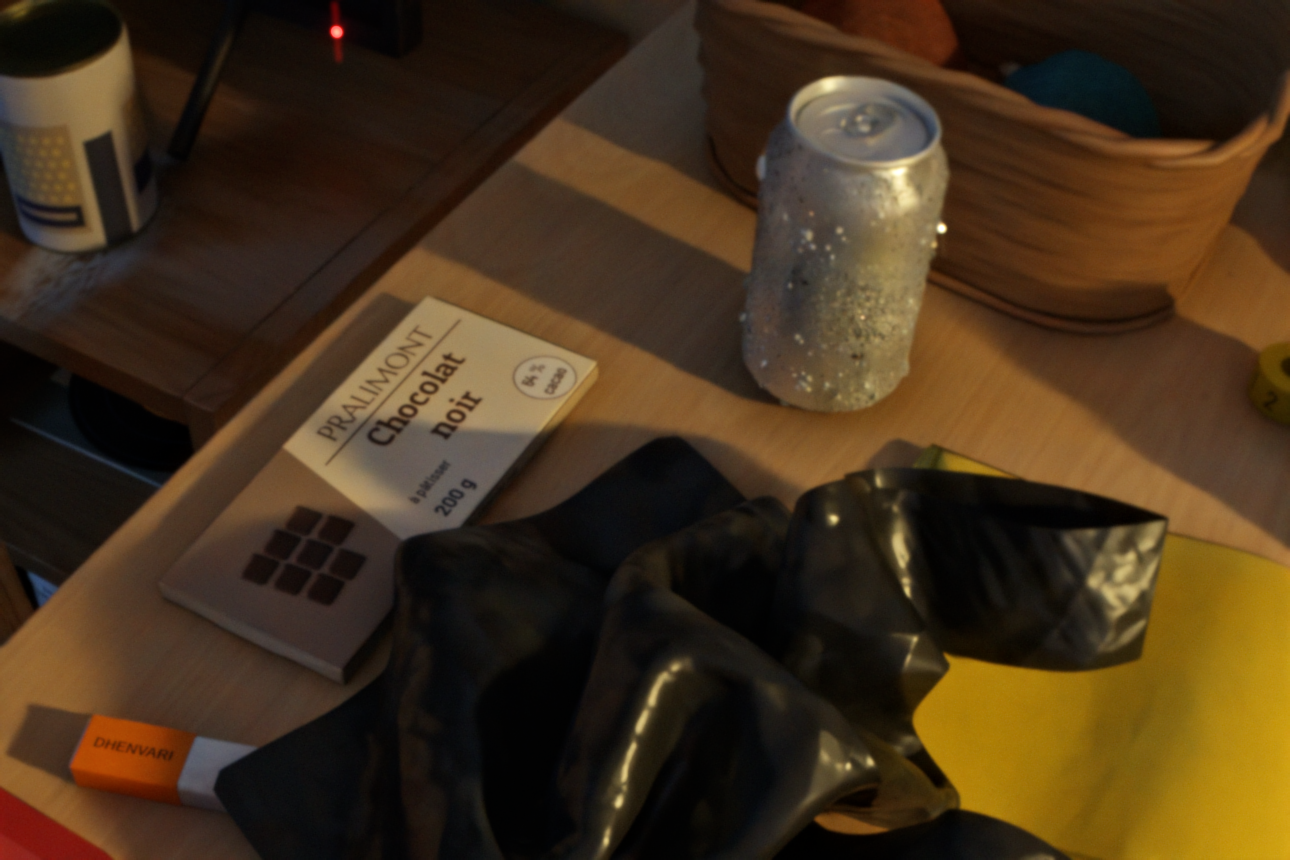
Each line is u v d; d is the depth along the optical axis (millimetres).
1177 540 603
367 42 832
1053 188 622
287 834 549
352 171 864
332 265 823
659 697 484
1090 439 650
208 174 864
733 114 688
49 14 767
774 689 483
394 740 539
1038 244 647
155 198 841
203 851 552
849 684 531
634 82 775
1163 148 581
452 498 619
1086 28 737
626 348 675
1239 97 704
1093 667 562
